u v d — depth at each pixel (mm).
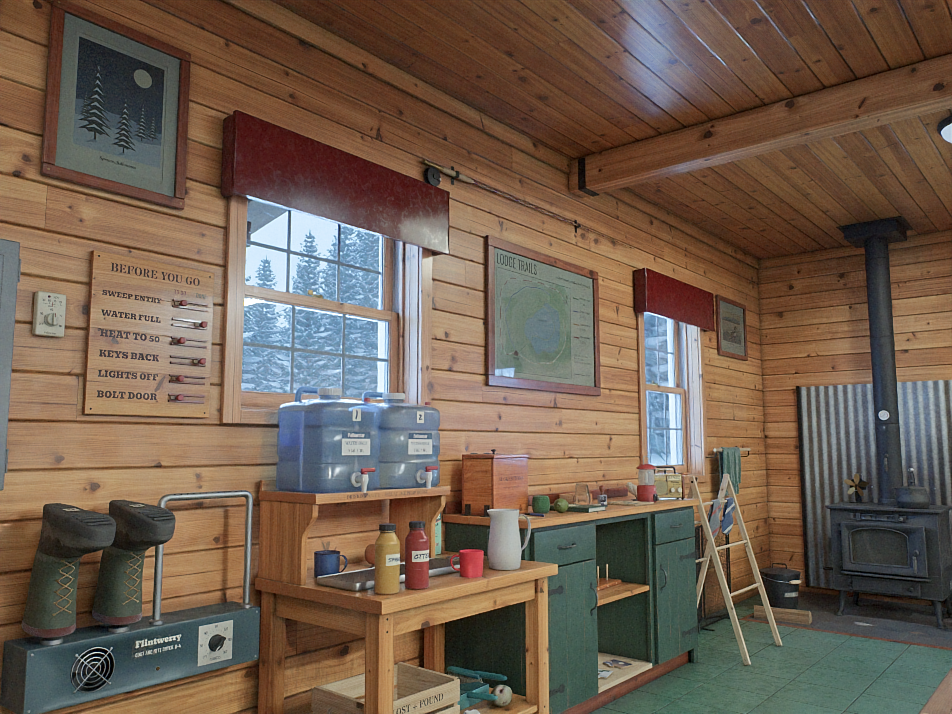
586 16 2812
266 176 2549
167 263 2349
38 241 2066
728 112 3616
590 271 4280
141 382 2238
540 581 2730
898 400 5682
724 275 5892
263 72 2680
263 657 2446
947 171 4395
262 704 2429
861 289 5945
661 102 3512
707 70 3213
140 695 2194
